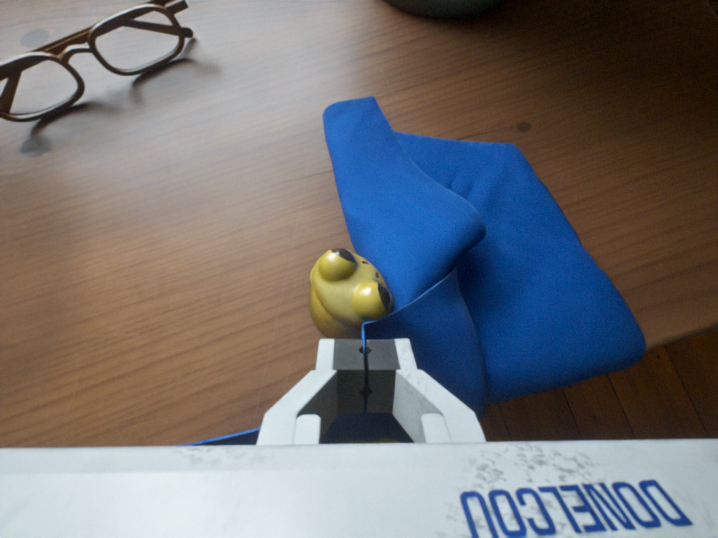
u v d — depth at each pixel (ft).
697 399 2.934
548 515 0.182
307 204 0.624
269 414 0.270
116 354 0.562
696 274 0.575
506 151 0.615
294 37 0.726
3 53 0.732
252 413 0.534
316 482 0.196
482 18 0.728
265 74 0.702
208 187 0.638
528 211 0.576
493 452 0.218
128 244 0.612
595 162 0.634
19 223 0.626
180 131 0.671
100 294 0.588
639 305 0.564
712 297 0.565
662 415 2.905
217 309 0.578
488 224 0.594
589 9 0.728
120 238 0.615
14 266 0.604
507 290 0.564
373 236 0.502
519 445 0.224
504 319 0.548
